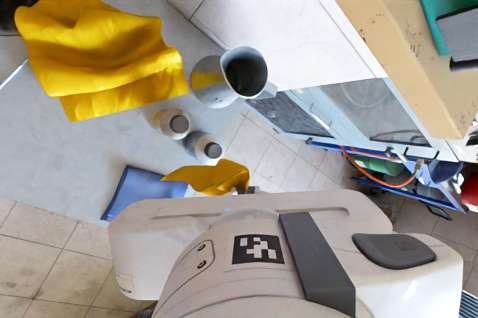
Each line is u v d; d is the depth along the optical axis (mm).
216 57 522
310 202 183
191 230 139
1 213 1106
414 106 158
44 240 1205
